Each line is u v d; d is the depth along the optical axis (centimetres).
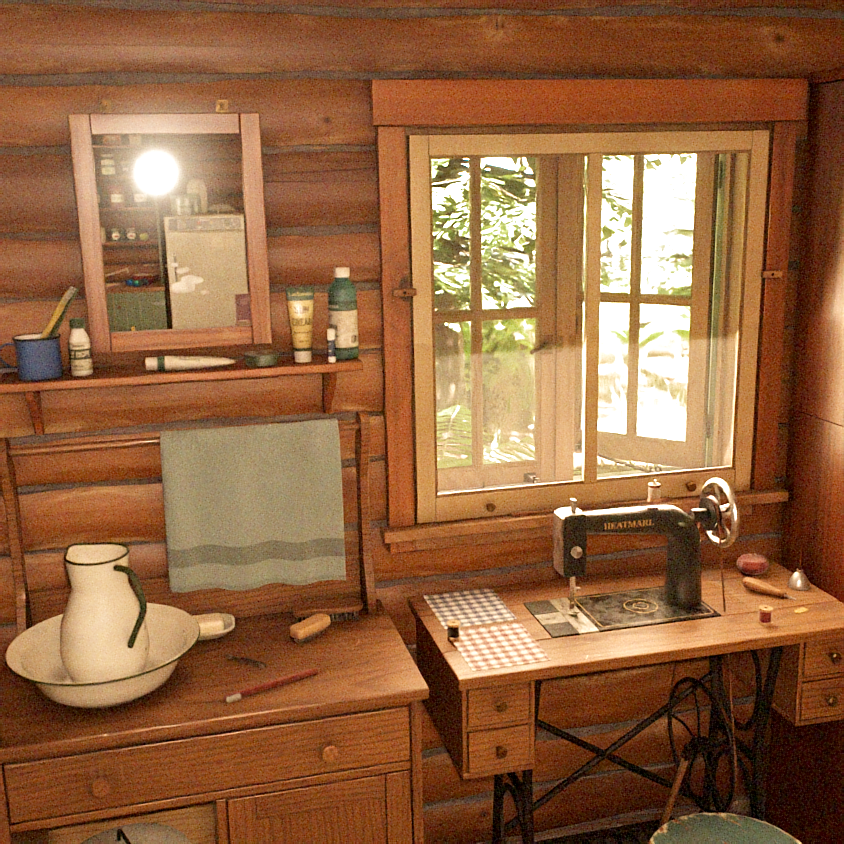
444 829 255.4
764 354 246.4
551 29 219.1
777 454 255.3
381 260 219.1
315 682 196.2
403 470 230.4
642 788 267.3
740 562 244.0
